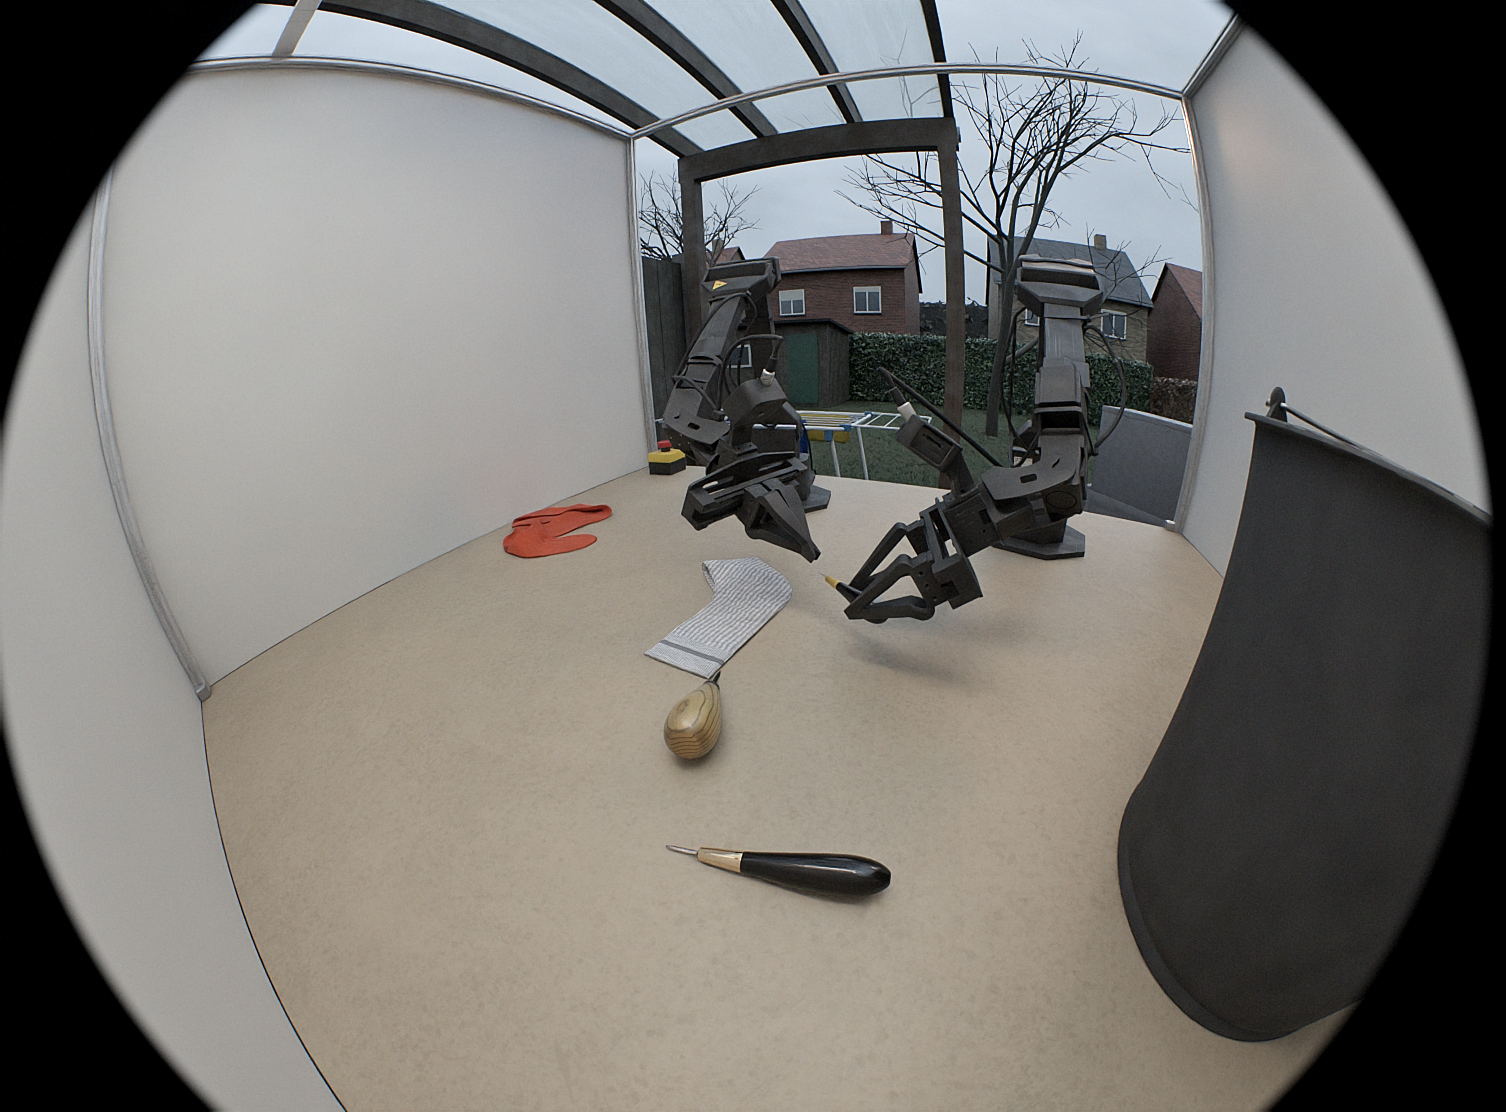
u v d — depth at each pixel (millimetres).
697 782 301
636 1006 161
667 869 239
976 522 336
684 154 1841
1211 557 536
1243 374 404
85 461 122
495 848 243
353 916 174
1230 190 279
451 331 639
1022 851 221
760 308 658
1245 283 337
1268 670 101
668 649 443
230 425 349
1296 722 80
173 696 234
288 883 176
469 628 498
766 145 1674
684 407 482
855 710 357
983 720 330
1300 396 270
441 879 215
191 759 210
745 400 389
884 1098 110
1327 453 67
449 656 445
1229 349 433
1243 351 392
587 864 240
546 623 503
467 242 599
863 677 394
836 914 207
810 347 10303
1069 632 422
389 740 324
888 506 815
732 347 412
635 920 207
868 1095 112
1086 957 147
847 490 916
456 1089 99
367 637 481
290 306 376
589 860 242
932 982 161
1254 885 80
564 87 1089
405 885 205
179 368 253
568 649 455
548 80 1016
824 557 626
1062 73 363
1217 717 132
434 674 415
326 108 254
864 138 1485
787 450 808
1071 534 645
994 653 406
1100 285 340
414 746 321
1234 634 130
